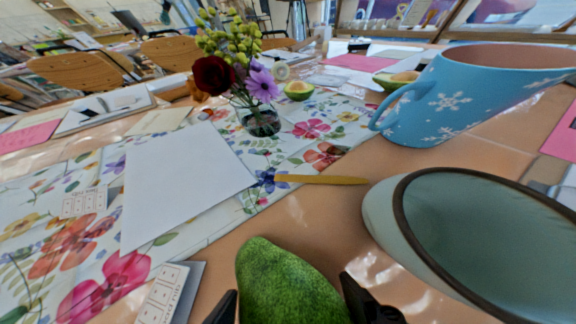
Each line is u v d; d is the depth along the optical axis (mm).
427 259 56
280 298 77
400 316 61
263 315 73
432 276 59
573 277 59
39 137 311
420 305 96
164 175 192
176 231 144
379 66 398
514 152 170
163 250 134
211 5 1286
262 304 77
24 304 117
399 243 69
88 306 112
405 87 121
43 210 179
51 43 3414
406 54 442
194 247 133
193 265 123
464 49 133
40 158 258
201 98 137
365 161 182
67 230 157
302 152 202
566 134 179
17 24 3237
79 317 108
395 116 175
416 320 92
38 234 157
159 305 102
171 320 102
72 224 162
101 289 118
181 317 102
